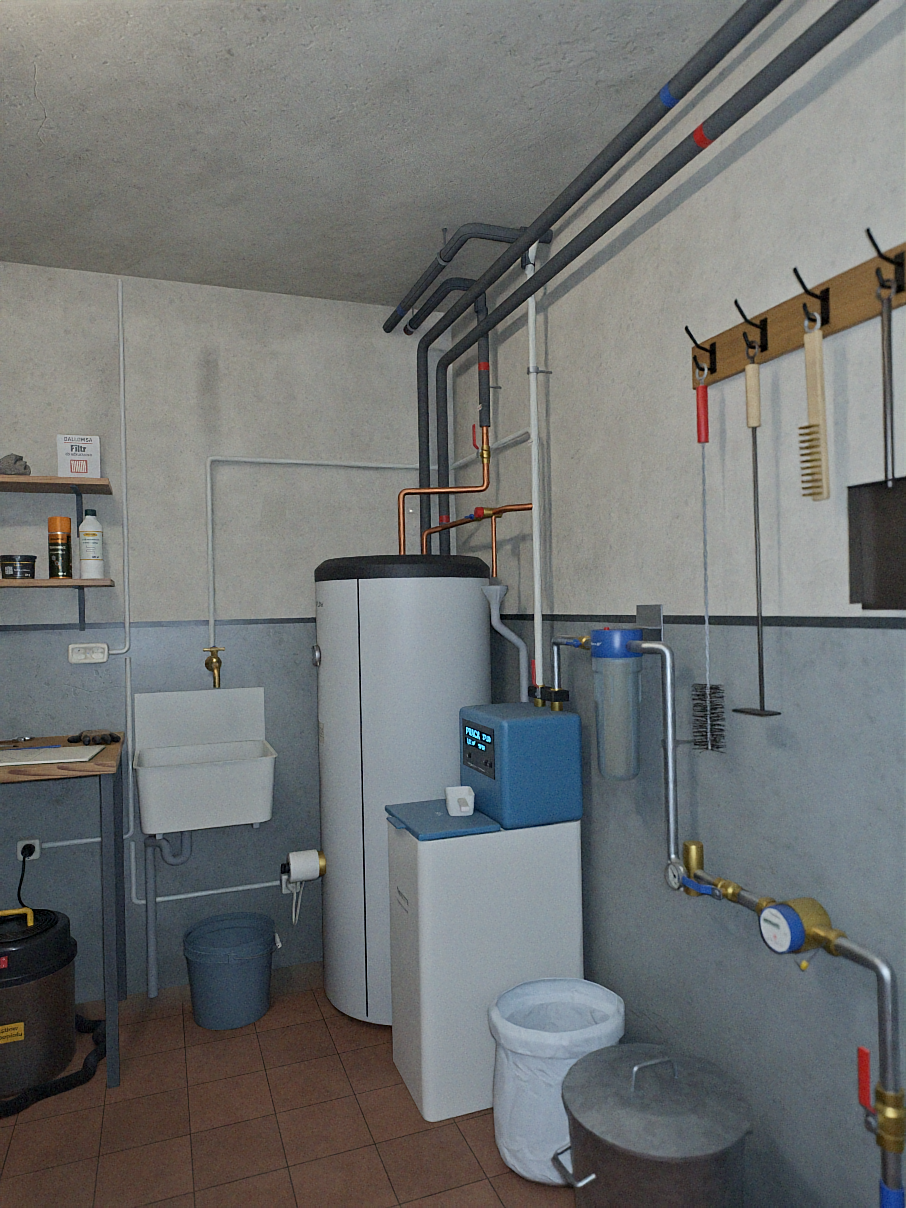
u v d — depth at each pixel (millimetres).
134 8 1444
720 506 1582
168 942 2621
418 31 1517
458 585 2352
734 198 1526
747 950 1534
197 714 2652
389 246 2419
